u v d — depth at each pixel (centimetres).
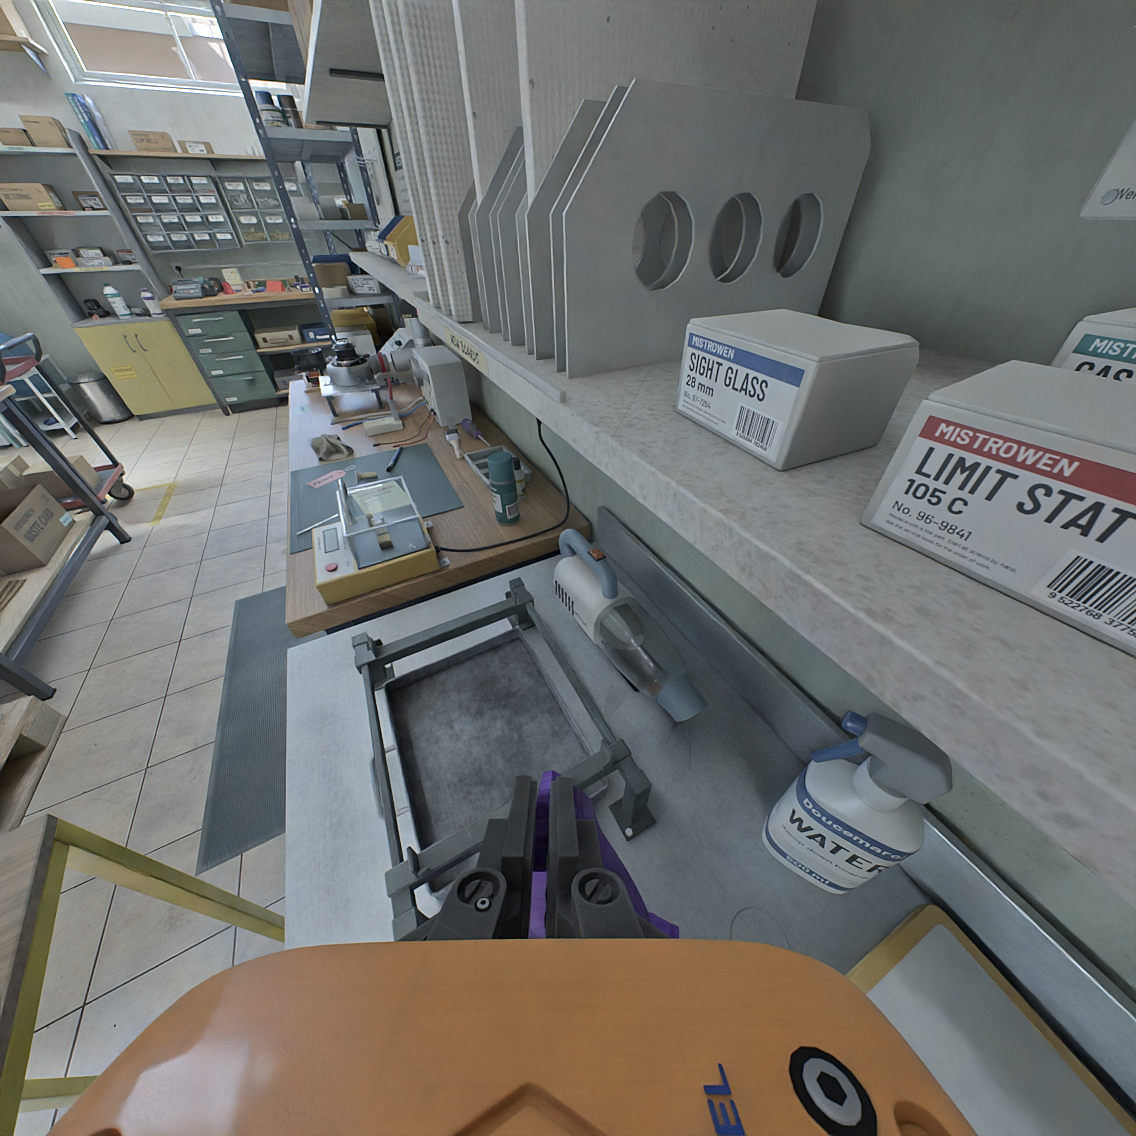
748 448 16.5
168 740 141.7
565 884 9.6
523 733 54.3
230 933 103.4
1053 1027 34.3
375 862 43.7
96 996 95.2
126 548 224.5
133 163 308.6
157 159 312.7
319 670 62.2
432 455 114.7
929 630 9.6
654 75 22.3
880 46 26.9
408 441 122.6
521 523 89.6
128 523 242.8
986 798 35.5
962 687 8.5
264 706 150.9
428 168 30.5
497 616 59.1
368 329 241.3
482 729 54.8
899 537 12.0
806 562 11.5
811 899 41.0
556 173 22.4
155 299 349.7
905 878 42.3
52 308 328.3
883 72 27.1
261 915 77.2
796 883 42.0
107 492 233.1
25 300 319.9
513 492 84.8
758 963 5.9
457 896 8.6
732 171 22.2
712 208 22.8
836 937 38.9
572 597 64.1
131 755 137.9
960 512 10.5
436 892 39.7
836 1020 5.2
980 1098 30.8
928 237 27.7
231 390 363.2
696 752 52.3
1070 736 7.6
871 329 15.8
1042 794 7.8
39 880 43.0
